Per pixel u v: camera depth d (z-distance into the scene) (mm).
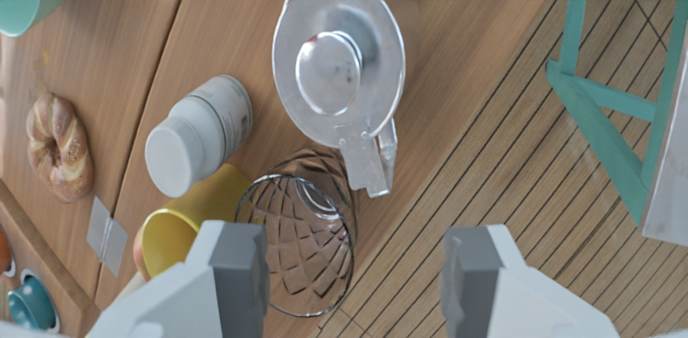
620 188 504
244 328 86
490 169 1100
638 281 1093
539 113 1025
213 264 81
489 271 83
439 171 1134
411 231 1207
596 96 848
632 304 1120
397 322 1317
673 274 1056
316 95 212
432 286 1249
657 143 413
